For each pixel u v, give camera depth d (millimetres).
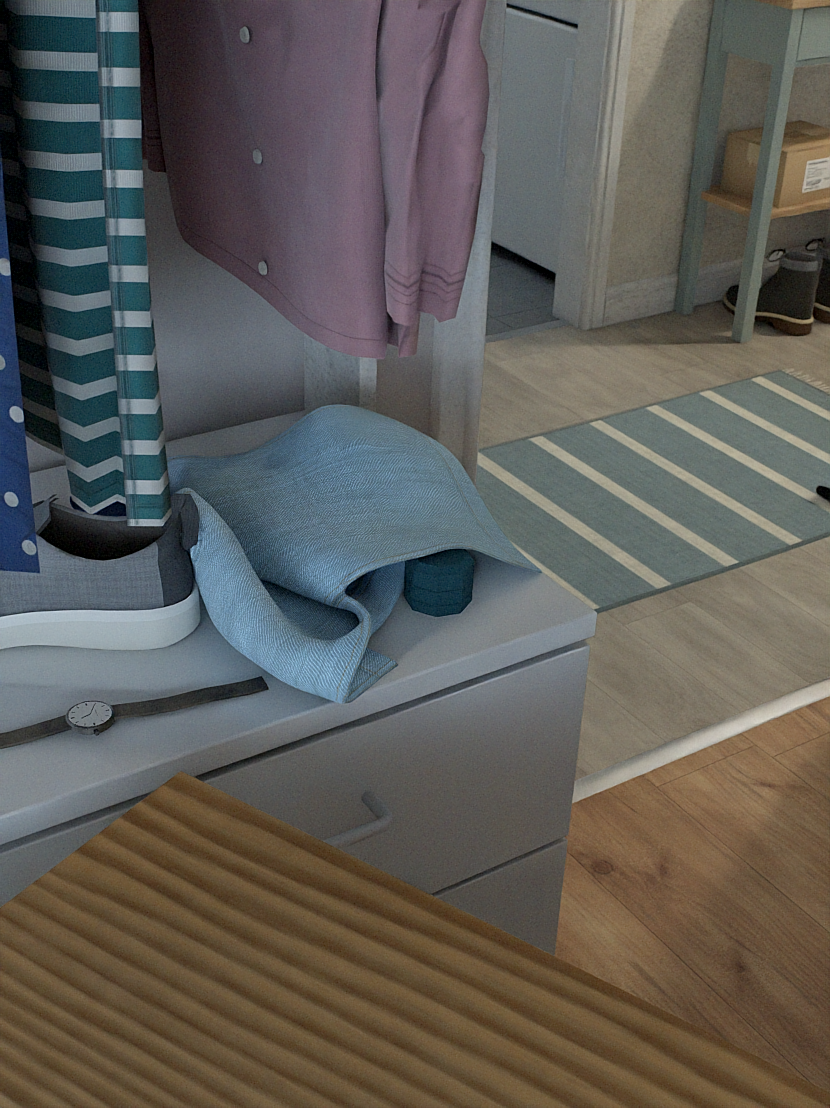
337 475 1171
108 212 729
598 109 3400
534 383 3371
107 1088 700
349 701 1008
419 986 762
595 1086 711
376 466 1188
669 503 2889
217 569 1034
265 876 828
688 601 2584
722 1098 708
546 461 3027
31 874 935
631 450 3085
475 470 1581
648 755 2202
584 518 2825
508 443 3095
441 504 1191
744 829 2069
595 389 3354
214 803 880
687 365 3492
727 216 3778
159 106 1064
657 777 2162
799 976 1834
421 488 1192
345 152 860
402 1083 709
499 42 1357
